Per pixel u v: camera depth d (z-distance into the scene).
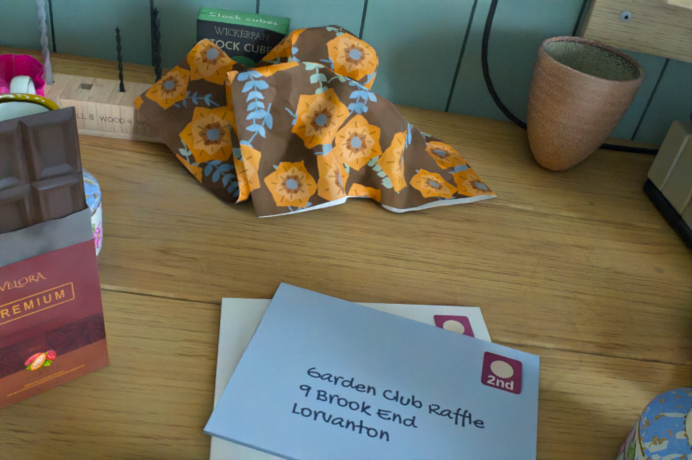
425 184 0.508
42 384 0.321
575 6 0.569
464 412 0.346
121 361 0.347
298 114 0.463
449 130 0.604
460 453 0.325
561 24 0.580
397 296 0.417
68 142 0.258
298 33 0.528
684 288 0.467
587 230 0.508
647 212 0.541
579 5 0.569
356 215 0.480
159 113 0.492
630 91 0.498
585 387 0.380
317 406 0.335
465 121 0.623
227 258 0.423
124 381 0.338
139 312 0.376
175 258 0.416
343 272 0.428
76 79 0.516
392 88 0.625
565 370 0.388
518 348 0.397
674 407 0.303
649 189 0.555
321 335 0.374
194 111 0.485
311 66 0.458
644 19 0.561
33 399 0.321
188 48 0.610
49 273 0.286
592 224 0.515
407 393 0.350
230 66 0.478
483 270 0.451
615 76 0.548
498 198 0.525
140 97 0.496
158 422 0.322
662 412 0.302
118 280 0.393
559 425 0.355
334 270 0.428
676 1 0.465
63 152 0.260
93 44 0.611
